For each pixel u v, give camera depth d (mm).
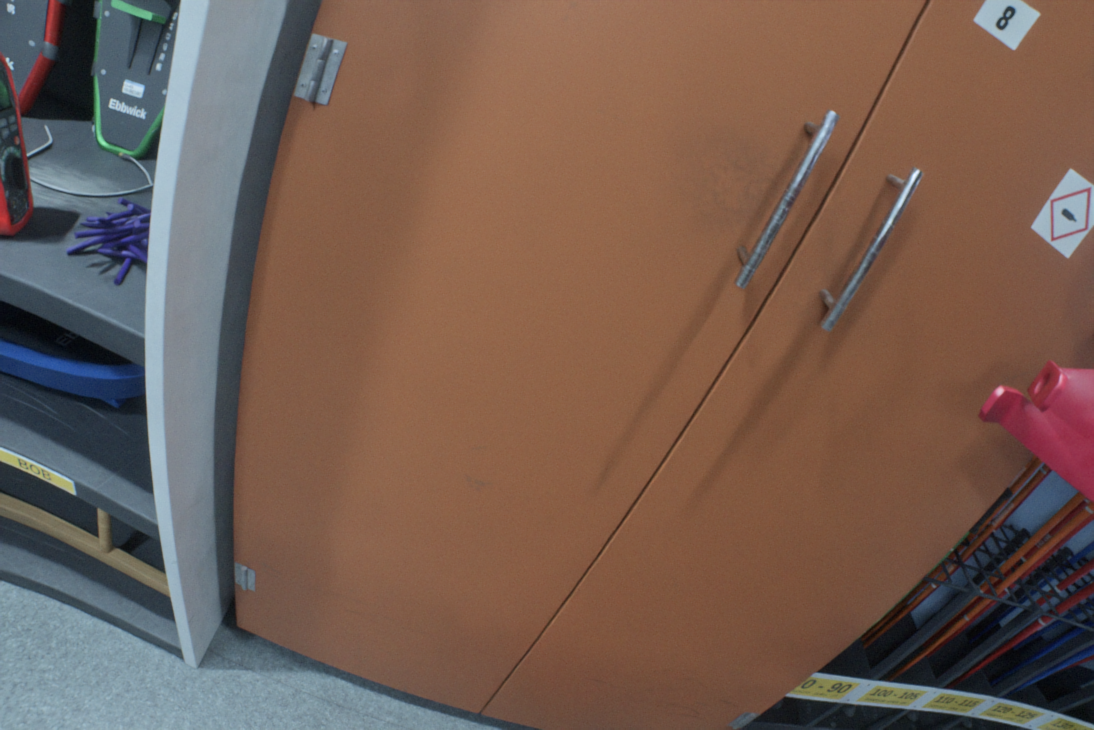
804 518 667
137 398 776
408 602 797
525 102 453
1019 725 1217
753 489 647
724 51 418
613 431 616
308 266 539
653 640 808
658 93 442
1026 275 485
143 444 719
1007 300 502
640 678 867
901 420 588
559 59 433
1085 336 512
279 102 520
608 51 427
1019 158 426
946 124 423
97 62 713
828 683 1057
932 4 371
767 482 641
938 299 512
